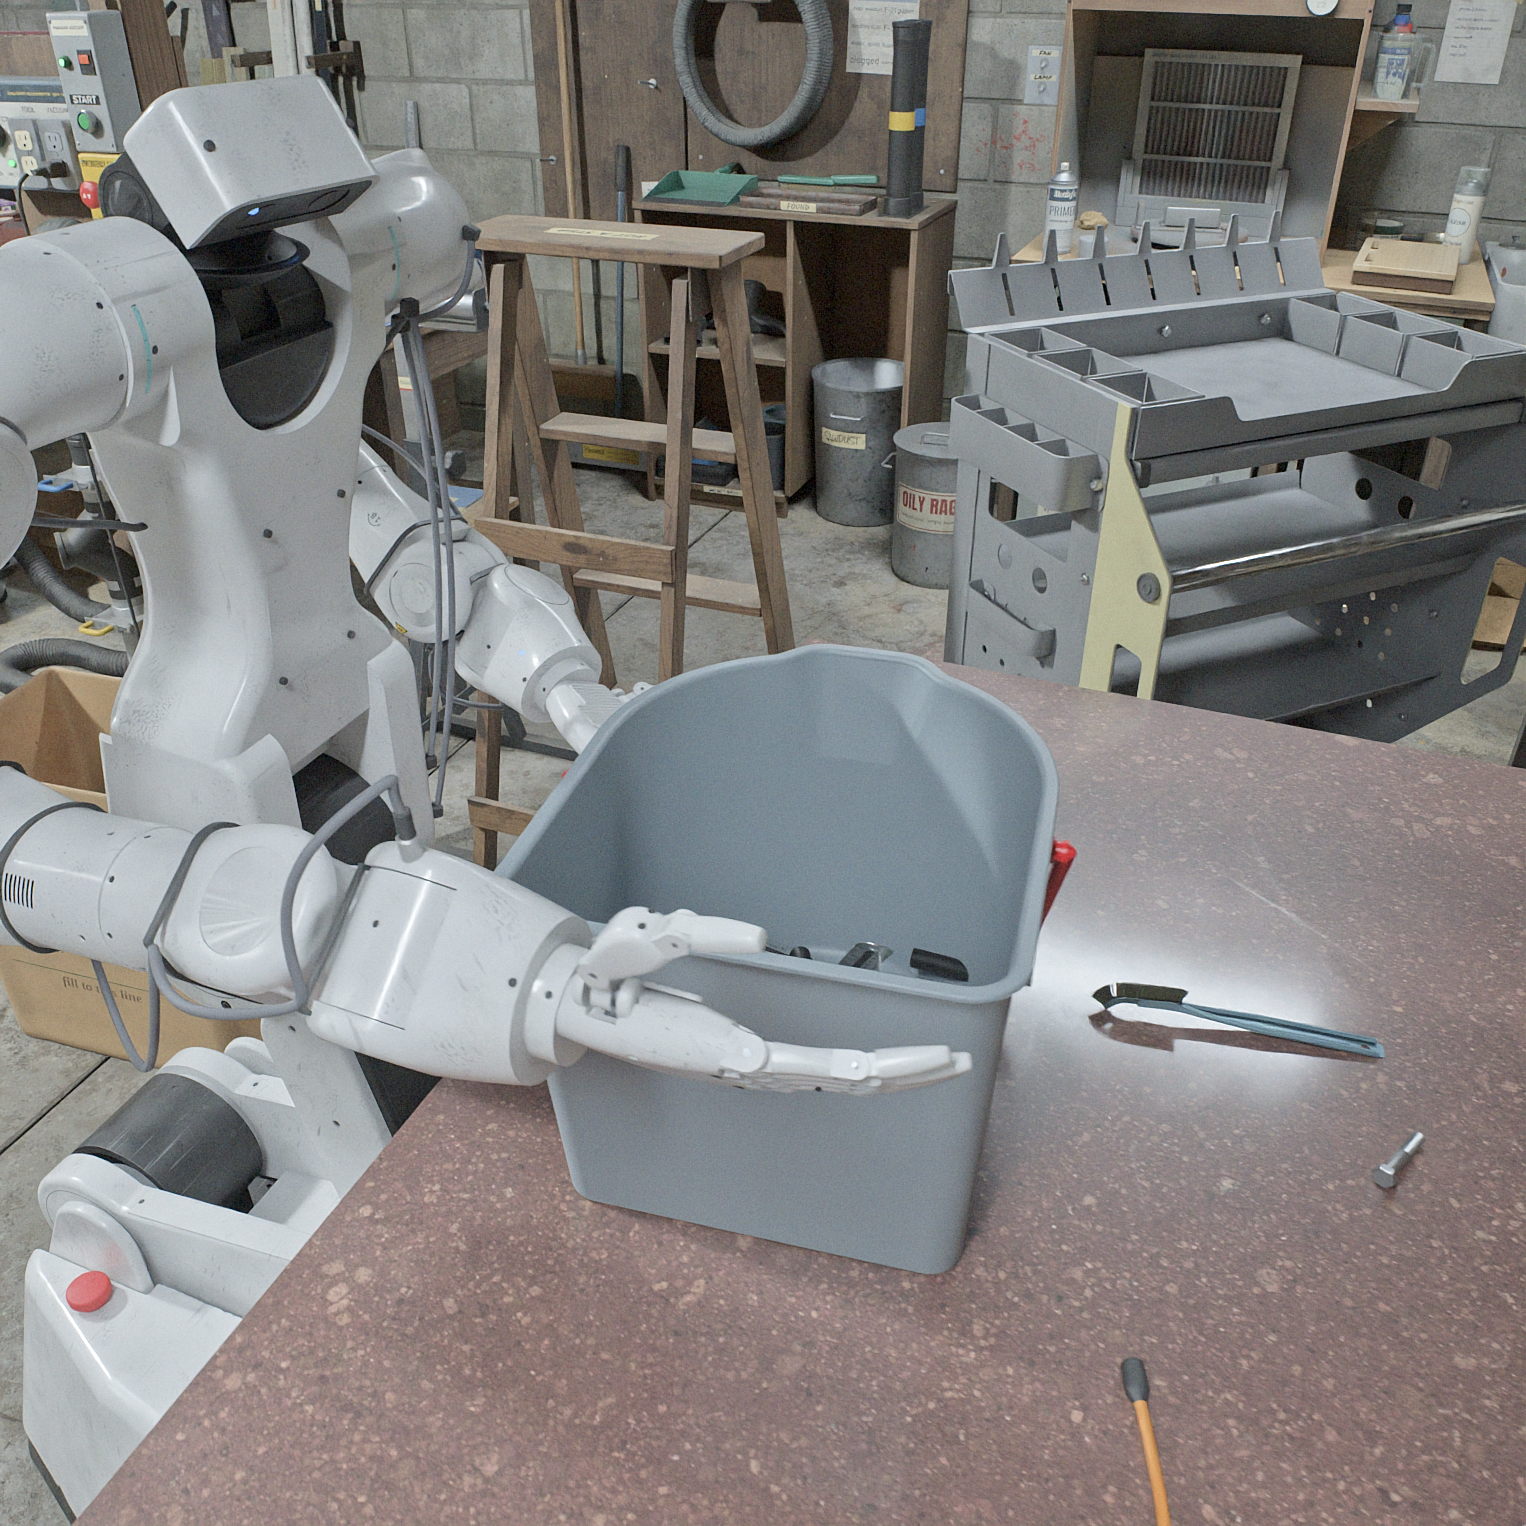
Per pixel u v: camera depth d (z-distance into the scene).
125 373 0.683
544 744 2.781
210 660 0.868
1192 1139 0.916
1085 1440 0.732
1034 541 1.936
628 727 0.895
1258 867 1.183
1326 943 1.094
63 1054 2.050
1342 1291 0.812
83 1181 1.258
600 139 3.890
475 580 1.103
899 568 3.532
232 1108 1.370
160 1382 1.177
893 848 1.014
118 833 0.704
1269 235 1.943
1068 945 1.093
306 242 0.823
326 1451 0.726
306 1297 0.810
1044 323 1.788
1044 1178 0.888
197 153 0.674
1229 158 3.143
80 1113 1.947
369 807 1.029
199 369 0.728
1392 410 1.634
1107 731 1.383
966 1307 0.805
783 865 1.041
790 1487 0.710
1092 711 1.419
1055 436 1.603
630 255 1.679
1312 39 2.997
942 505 3.362
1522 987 1.046
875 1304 0.807
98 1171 1.268
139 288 0.681
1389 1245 0.840
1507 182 3.112
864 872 1.036
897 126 3.260
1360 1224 0.854
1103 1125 0.928
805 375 3.770
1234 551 1.907
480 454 4.399
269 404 0.802
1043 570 1.705
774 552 2.071
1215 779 1.305
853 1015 0.695
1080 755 1.343
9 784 0.766
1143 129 3.171
